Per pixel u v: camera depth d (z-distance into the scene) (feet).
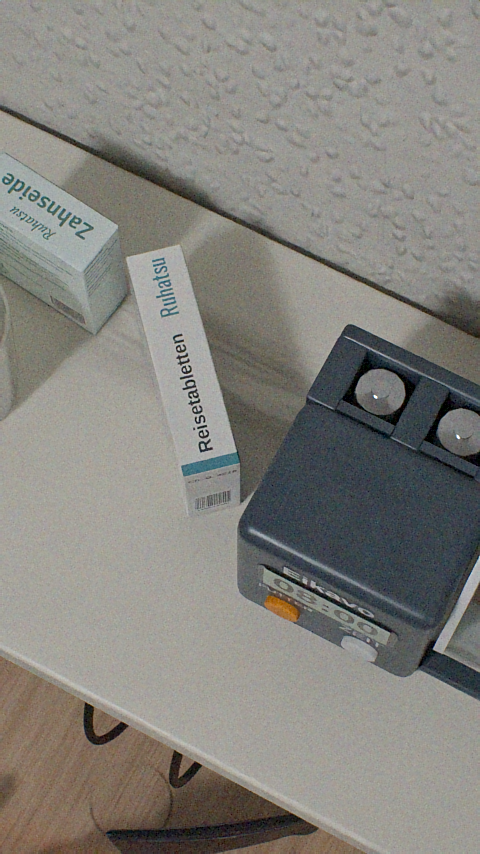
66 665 1.641
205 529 1.691
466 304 1.746
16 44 1.734
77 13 1.610
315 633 1.633
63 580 1.672
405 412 1.492
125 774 3.314
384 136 1.526
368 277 1.807
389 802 1.595
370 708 1.627
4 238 1.677
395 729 1.620
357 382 1.554
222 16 1.482
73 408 1.737
